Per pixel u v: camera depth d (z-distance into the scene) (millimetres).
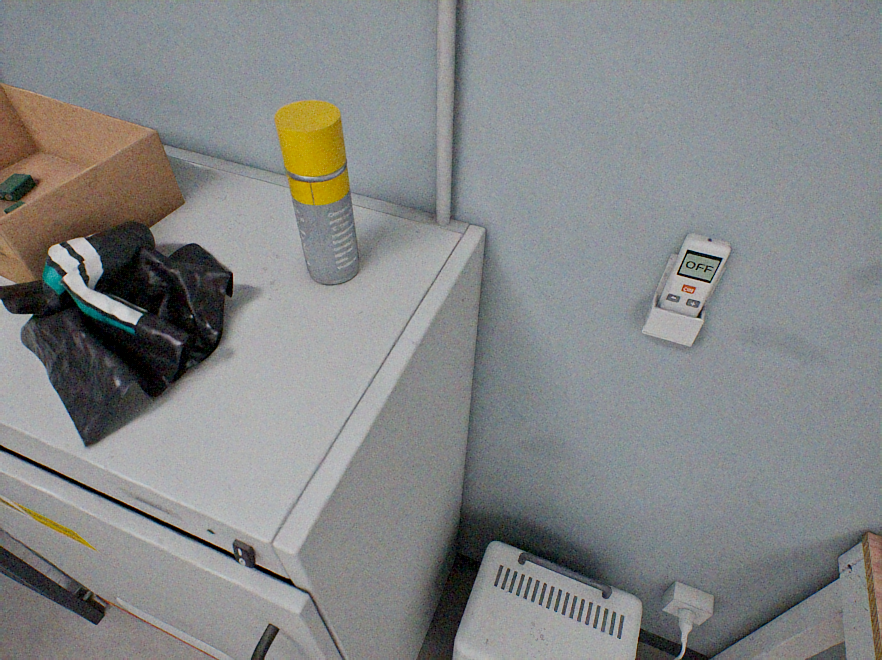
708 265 641
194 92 794
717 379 790
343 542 561
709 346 754
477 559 1617
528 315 846
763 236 619
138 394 555
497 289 833
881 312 628
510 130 648
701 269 648
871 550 862
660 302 707
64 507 599
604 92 578
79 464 524
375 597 773
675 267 664
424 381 680
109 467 500
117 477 501
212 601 663
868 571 849
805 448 817
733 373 771
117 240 578
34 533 921
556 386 937
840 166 541
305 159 545
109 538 630
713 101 544
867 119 506
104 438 520
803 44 486
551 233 726
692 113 559
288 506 478
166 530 555
